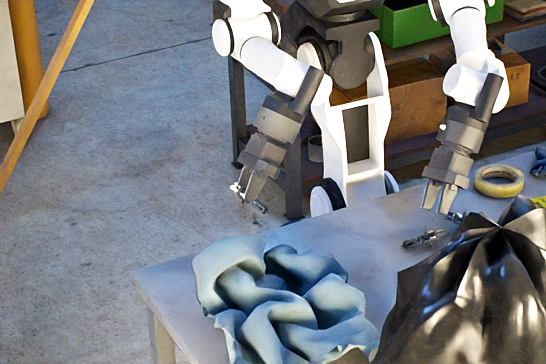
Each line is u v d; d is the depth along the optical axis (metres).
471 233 1.878
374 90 2.988
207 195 4.329
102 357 3.601
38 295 3.867
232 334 2.310
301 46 2.929
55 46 5.394
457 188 2.607
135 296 3.844
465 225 1.918
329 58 2.897
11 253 4.066
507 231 1.856
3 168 4.108
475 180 2.828
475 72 2.613
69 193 4.369
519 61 4.475
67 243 4.104
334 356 2.261
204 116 4.819
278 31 2.797
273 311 2.340
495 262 1.810
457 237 1.891
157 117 4.824
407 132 4.326
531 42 5.279
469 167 2.607
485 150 4.530
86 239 4.121
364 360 2.333
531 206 1.953
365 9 2.901
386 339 1.974
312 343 2.297
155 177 4.443
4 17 4.412
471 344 1.840
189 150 4.599
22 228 4.190
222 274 2.446
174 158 4.553
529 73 4.483
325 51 2.896
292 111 2.565
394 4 4.428
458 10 2.763
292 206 4.149
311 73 2.544
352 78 2.918
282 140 2.585
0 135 4.738
